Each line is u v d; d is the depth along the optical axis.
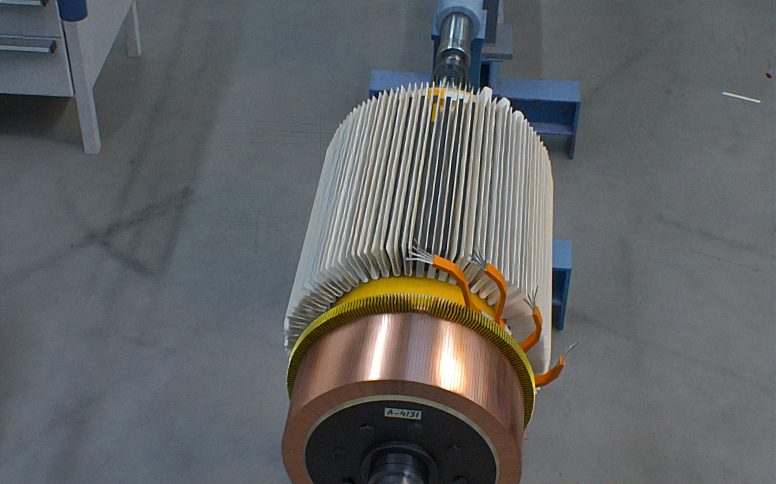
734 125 4.003
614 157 3.855
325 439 1.661
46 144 3.837
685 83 4.185
